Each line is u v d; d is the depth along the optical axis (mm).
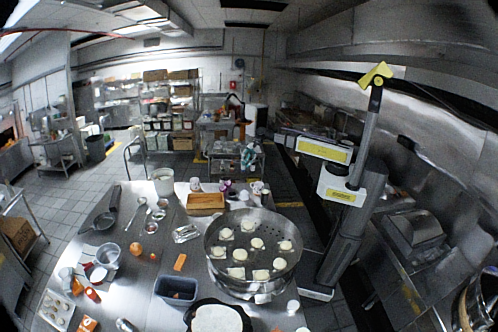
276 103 6572
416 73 882
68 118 2850
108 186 2932
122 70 5378
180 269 1006
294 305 811
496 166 757
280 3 2685
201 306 753
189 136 3968
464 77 538
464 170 1148
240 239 1097
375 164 1066
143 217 1359
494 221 684
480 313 303
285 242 1053
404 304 897
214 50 5500
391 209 1691
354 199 989
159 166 3708
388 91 2248
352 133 3112
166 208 1488
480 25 384
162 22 2862
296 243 1086
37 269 1158
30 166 3133
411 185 1807
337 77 3523
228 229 1118
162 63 5519
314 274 1597
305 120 3820
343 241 1217
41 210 2011
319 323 1347
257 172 2753
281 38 5522
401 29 1221
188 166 3786
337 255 1285
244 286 797
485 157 888
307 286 1485
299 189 3325
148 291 844
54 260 1397
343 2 2202
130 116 5564
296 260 976
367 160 1109
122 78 5308
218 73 5921
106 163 3656
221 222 1172
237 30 5297
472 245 880
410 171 1831
